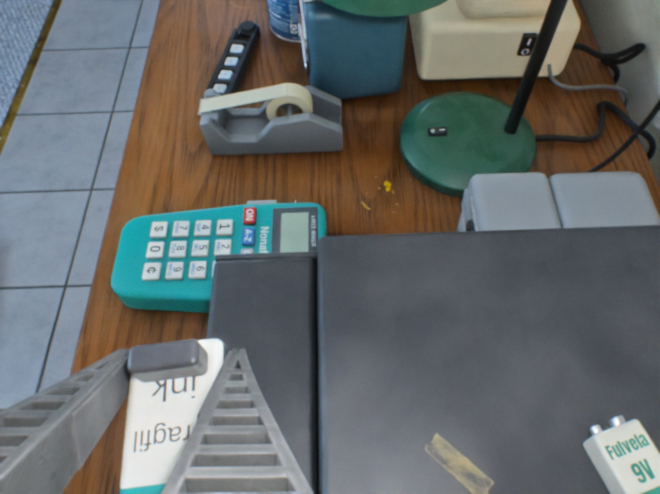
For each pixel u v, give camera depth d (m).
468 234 0.363
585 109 0.658
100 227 1.479
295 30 0.717
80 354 0.500
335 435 0.295
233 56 0.696
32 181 1.568
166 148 0.634
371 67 0.629
